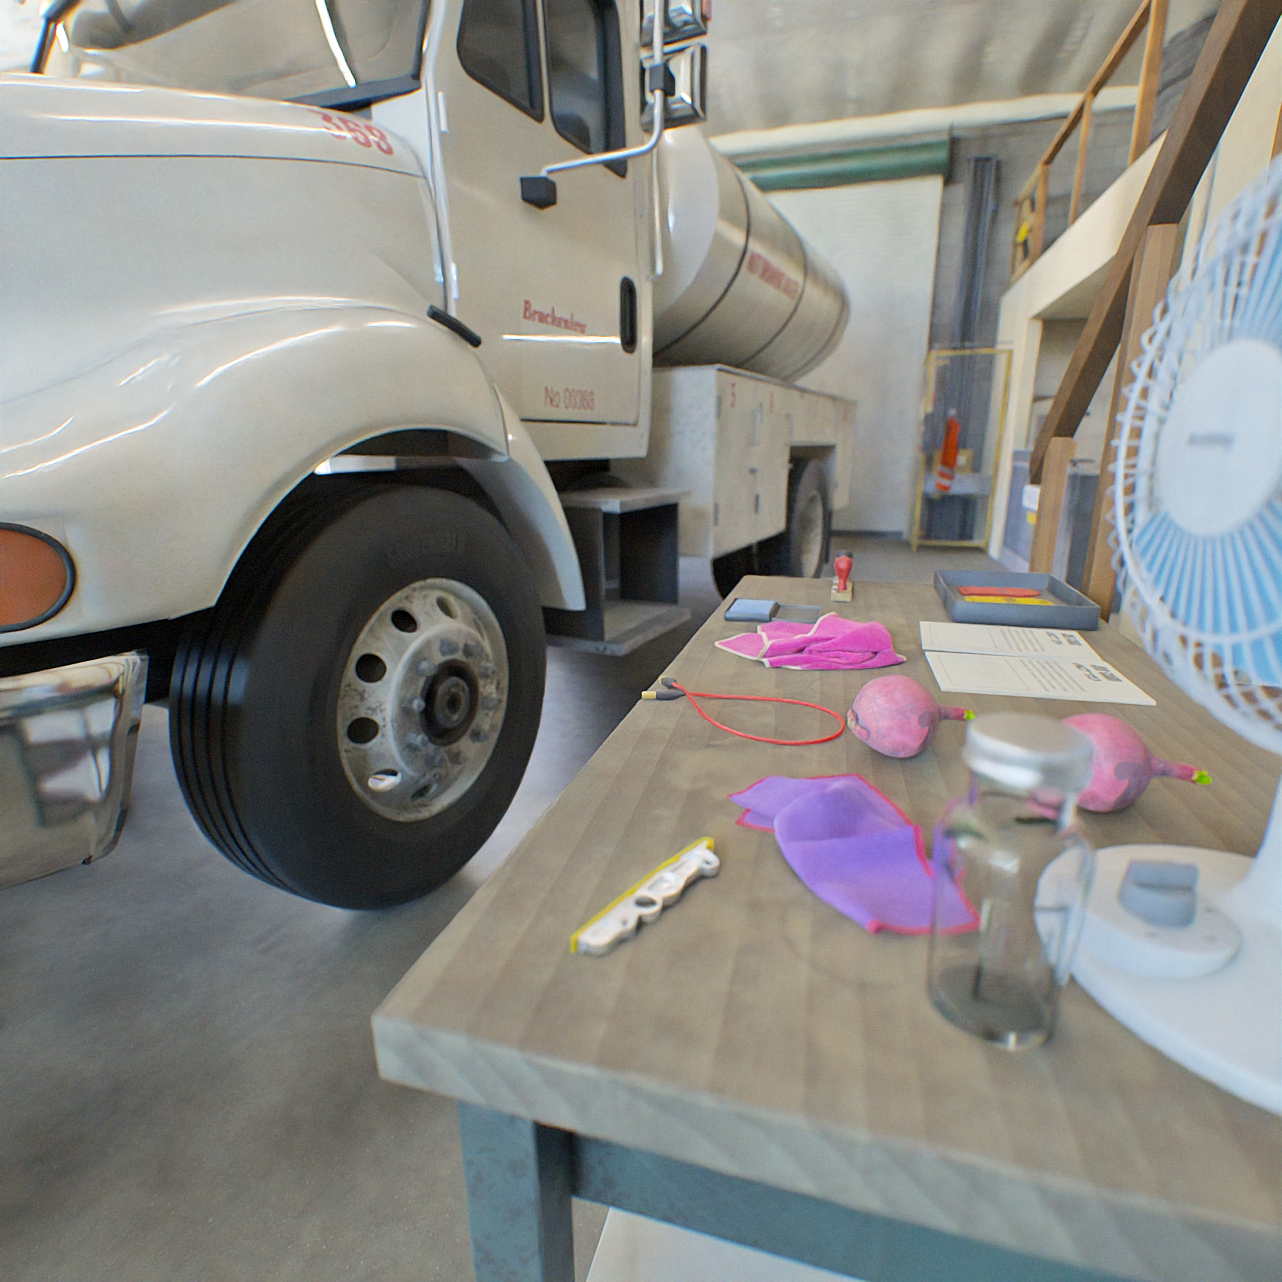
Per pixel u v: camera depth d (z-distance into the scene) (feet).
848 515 28.980
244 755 4.408
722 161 10.357
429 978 1.223
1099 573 3.986
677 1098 1.009
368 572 5.005
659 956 1.272
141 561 3.590
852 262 26.564
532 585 6.889
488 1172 1.262
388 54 5.738
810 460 15.640
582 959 1.266
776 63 21.705
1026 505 20.058
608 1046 1.081
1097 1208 0.868
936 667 2.848
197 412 3.910
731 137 26.209
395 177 5.510
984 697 2.546
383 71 5.729
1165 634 1.314
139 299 4.376
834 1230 1.265
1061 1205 0.881
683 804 1.809
